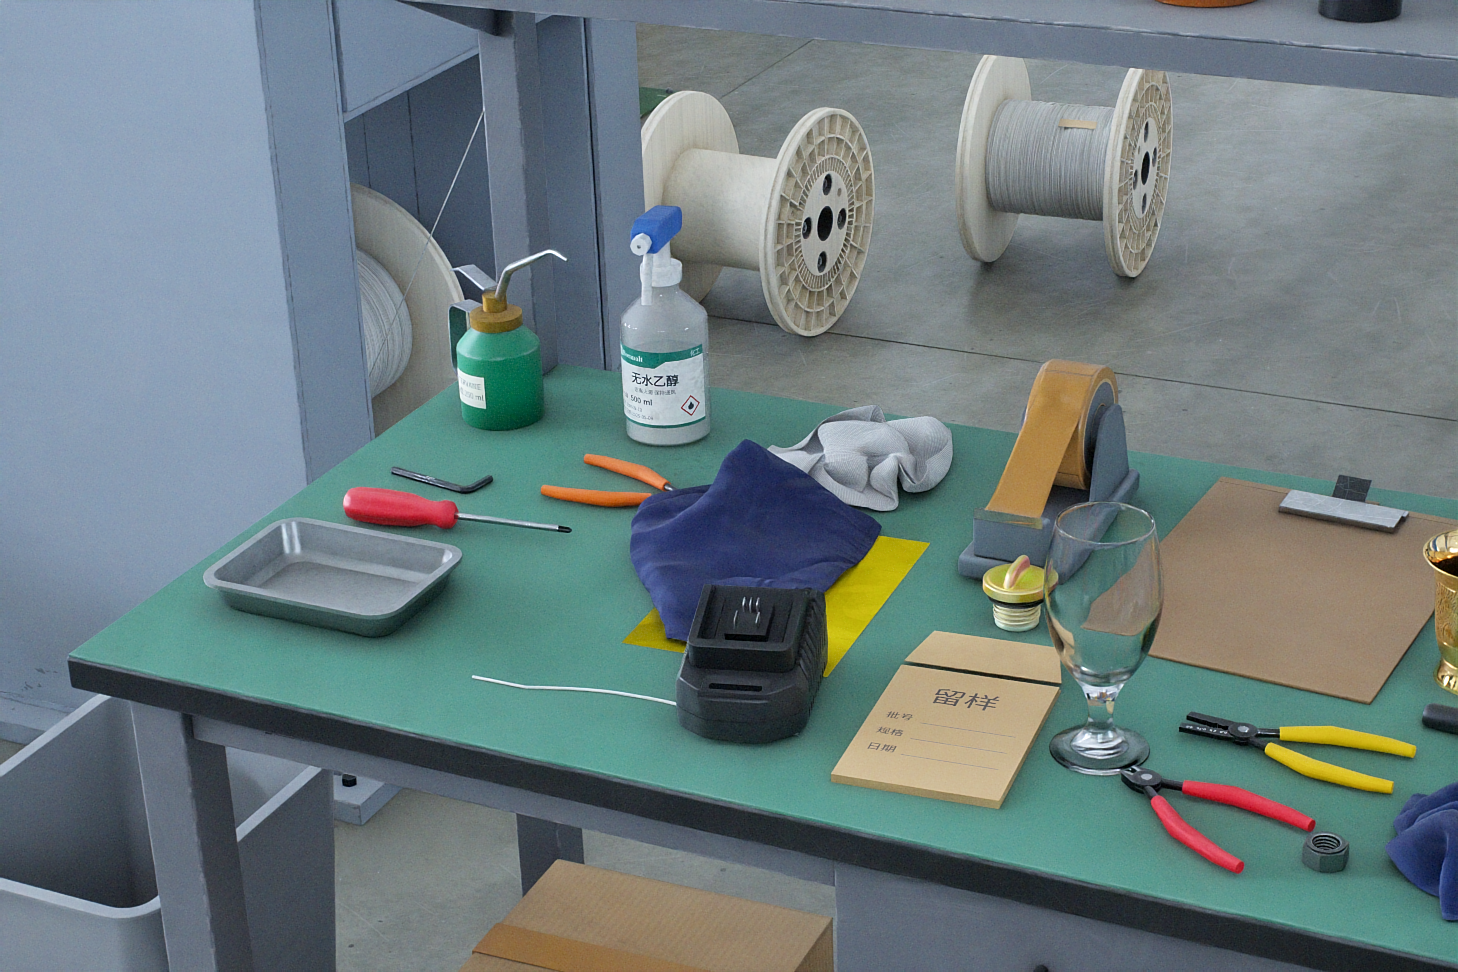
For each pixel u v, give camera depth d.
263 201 3.092
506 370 2.420
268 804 2.562
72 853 2.738
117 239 3.211
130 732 2.786
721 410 2.468
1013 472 2.132
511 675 2.026
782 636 1.946
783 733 1.916
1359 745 1.877
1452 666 1.949
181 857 2.160
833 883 1.892
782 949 2.472
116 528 3.403
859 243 4.897
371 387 3.771
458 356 2.439
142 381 3.284
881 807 1.838
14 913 2.474
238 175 3.093
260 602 2.114
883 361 4.665
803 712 1.922
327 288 3.207
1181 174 5.518
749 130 5.896
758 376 4.625
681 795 1.868
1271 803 1.801
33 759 2.669
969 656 2.007
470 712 1.977
